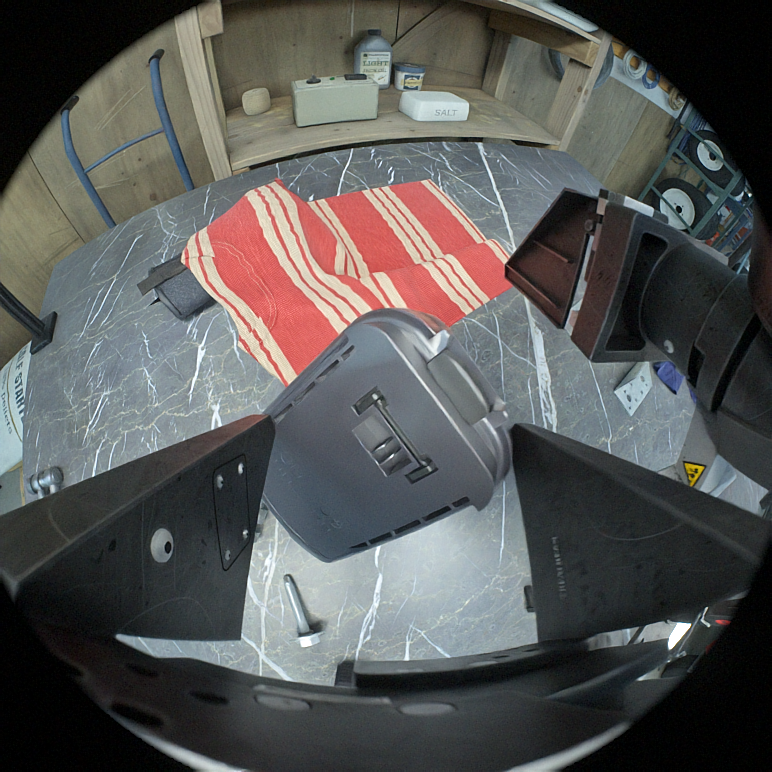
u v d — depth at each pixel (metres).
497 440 0.093
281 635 0.224
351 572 0.253
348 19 0.476
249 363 0.320
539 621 0.068
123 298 0.347
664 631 0.194
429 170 0.473
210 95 0.338
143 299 0.347
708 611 0.132
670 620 0.194
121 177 0.655
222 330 0.333
